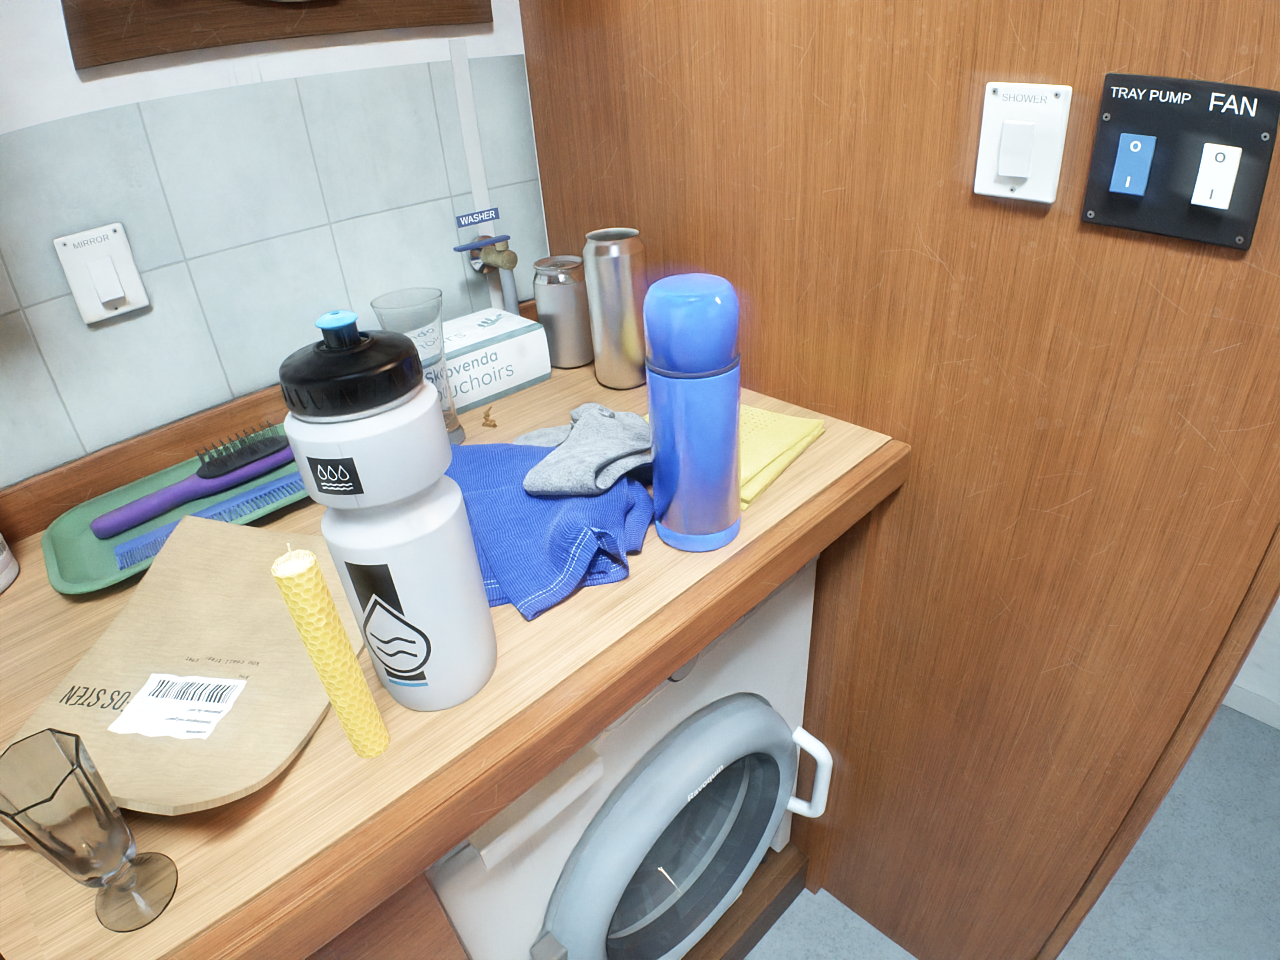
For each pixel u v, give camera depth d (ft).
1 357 1.791
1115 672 1.925
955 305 1.857
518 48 2.632
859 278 2.033
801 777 3.212
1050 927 2.500
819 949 3.338
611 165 2.570
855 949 3.321
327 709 1.351
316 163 2.263
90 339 1.955
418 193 2.557
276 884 1.046
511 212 2.865
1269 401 1.396
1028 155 1.527
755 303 2.351
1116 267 1.529
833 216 2.010
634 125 2.409
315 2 2.043
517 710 1.342
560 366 2.775
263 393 2.361
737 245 2.305
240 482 2.101
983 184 1.645
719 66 2.067
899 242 1.898
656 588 1.626
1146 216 1.424
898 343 2.028
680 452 1.584
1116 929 3.228
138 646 1.508
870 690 2.719
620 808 2.026
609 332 2.455
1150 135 1.352
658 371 1.511
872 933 3.382
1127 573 1.793
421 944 1.387
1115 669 1.922
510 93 2.674
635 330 2.464
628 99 2.378
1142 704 1.896
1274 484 1.447
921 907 3.050
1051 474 1.849
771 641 2.475
